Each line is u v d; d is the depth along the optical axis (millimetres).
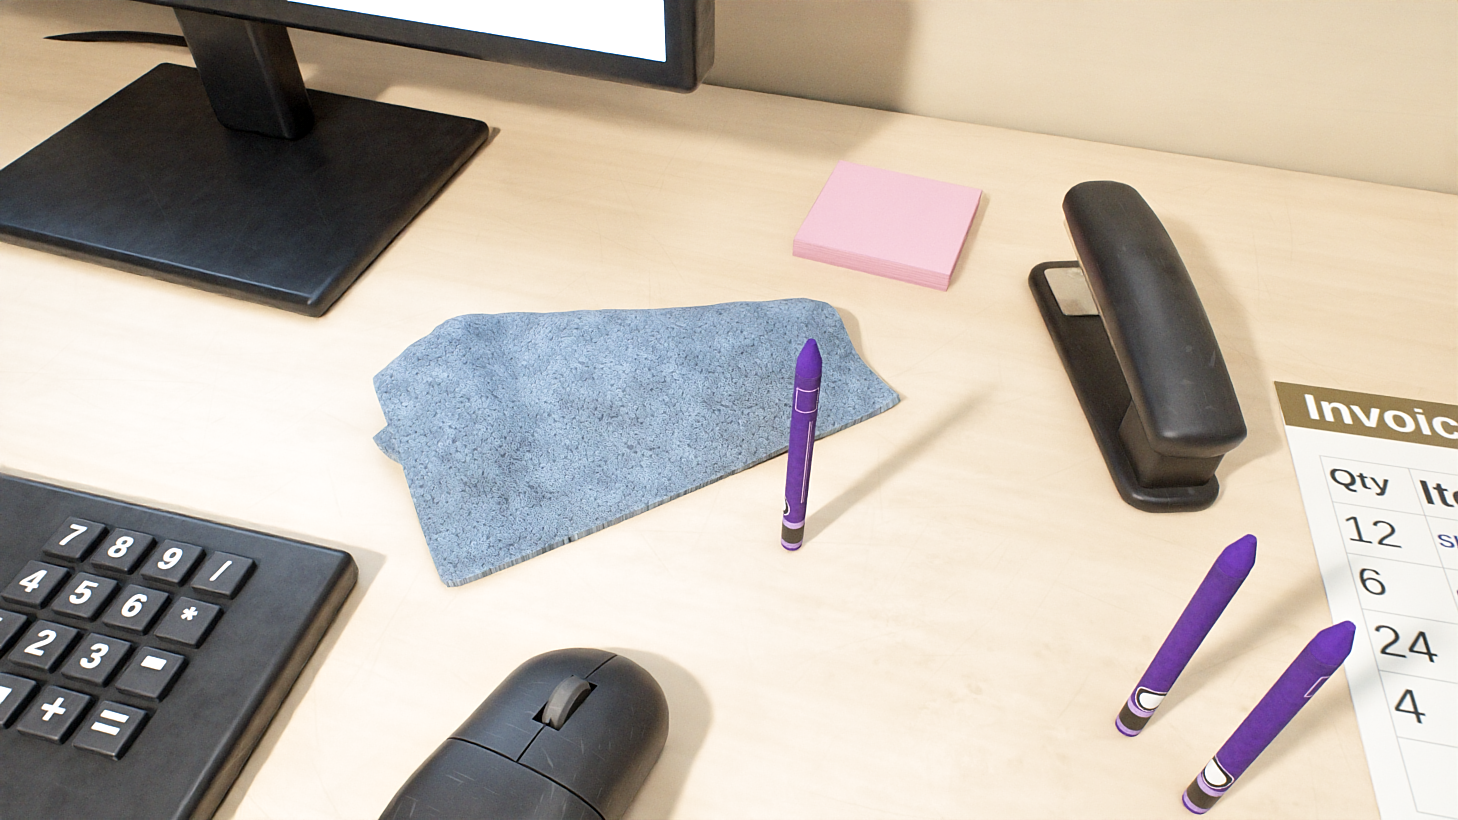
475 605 352
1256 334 449
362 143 538
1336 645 232
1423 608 348
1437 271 479
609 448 391
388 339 448
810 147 557
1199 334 372
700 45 394
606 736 284
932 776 309
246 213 494
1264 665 335
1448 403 419
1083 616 348
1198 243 495
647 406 398
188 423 413
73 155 531
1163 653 286
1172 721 321
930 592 355
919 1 539
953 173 538
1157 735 318
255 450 402
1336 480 388
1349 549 366
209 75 520
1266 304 463
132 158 528
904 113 587
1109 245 399
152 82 584
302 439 406
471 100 593
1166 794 305
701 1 383
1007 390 425
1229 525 375
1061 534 372
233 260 468
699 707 325
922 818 300
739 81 603
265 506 383
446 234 502
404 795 274
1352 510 378
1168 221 508
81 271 482
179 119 556
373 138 541
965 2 532
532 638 343
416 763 312
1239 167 542
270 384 428
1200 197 522
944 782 307
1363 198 521
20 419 415
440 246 495
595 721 286
